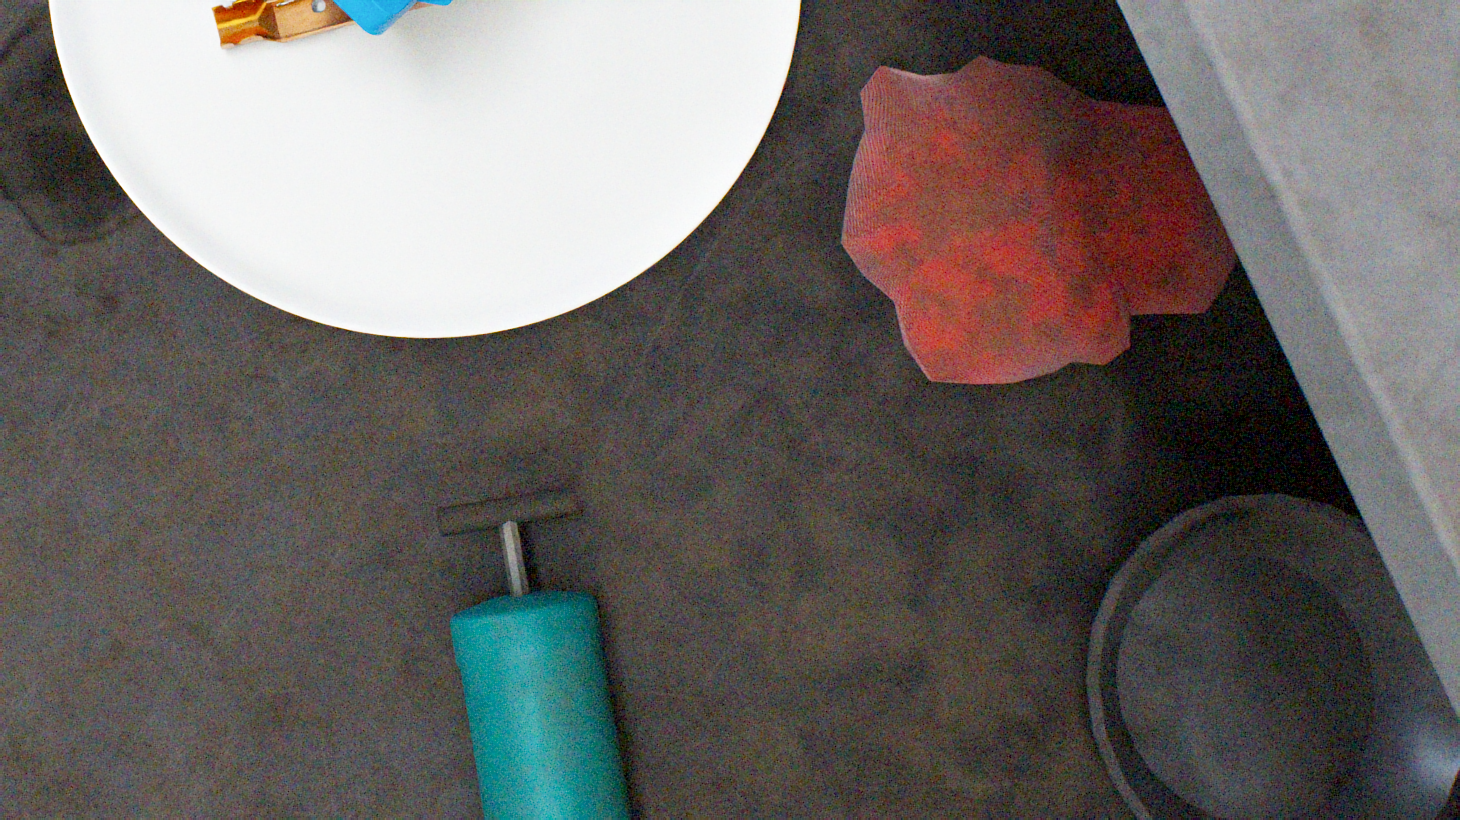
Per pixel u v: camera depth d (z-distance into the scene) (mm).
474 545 749
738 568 747
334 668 740
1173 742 720
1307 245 391
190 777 731
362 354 764
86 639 742
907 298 756
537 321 749
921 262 750
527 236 765
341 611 744
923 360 754
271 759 733
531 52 780
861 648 741
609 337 765
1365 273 389
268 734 735
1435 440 382
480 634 693
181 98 776
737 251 772
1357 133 395
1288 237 395
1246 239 412
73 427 758
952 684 738
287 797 730
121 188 777
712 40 781
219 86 777
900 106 763
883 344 764
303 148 772
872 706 737
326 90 777
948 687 738
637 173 770
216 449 756
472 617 698
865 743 734
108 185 777
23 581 746
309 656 740
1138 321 766
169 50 780
